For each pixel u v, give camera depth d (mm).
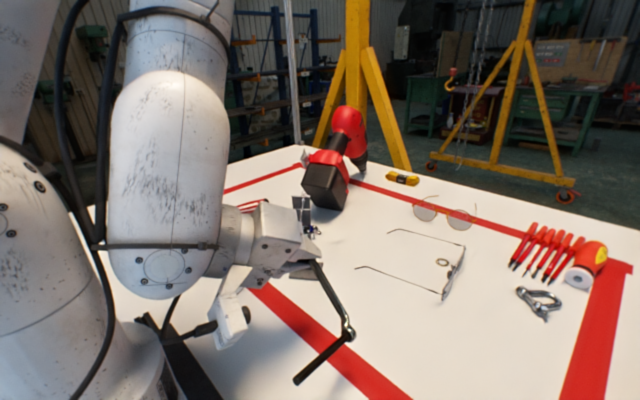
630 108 4275
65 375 208
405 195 770
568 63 3670
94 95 4311
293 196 456
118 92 4261
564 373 344
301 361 371
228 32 258
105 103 211
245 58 5767
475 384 337
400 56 7376
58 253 192
